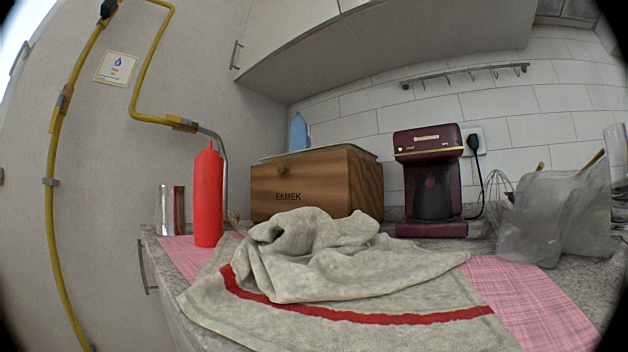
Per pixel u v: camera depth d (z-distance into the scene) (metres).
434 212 0.312
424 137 0.328
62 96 0.169
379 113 0.633
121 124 0.368
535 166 0.284
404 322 0.089
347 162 0.390
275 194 0.514
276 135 0.869
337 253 0.172
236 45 0.649
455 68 0.453
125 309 0.295
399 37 0.436
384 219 0.589
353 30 0.436
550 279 0.052
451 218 0.297
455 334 0.061
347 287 0.125
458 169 0.362
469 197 0.428
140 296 0.348
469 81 0.425
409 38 0.431
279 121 0.890
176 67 0.498
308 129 0.608
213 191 0.293
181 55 0.507
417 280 0.133
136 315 0.316
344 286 0.126
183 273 0.165
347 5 0.365
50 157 0.166
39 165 0.150
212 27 0.595
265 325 0.097
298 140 0.594
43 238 0.139
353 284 0.131
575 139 0.162
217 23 0.612
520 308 0.051
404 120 0.575
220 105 0.646
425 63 0.521
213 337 0.081
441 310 0.090
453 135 0.291
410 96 0.562
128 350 0.239
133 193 0.396
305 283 0.124
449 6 0.268
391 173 0.595
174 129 0.474
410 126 0.561
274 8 0.581
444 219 0.298
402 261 0.177
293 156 0.525
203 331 0.084
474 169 0.423
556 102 0.207
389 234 0.386
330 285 0.125
